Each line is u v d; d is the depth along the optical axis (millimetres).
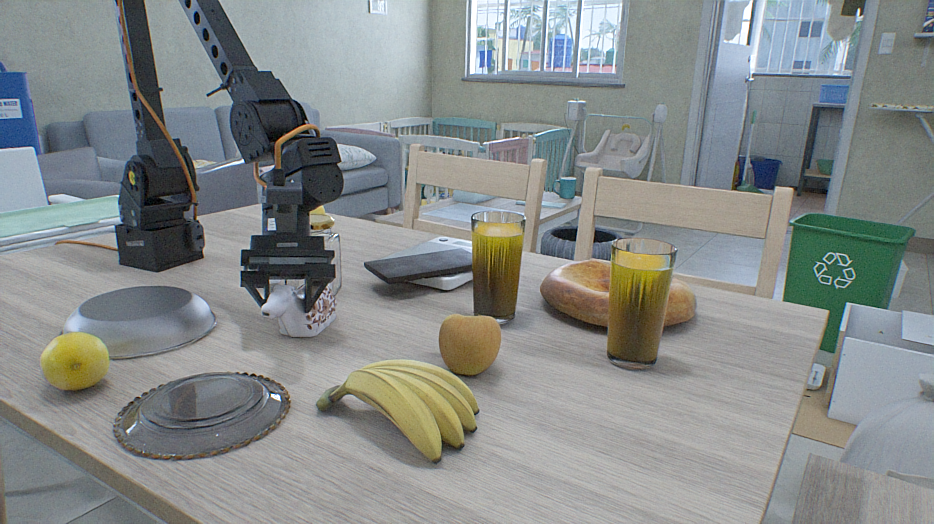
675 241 4201
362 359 748
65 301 899
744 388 704
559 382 707
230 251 1150
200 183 2053
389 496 514
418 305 919
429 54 5649
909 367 1935
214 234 1257
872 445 1504
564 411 648
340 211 3870
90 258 1090
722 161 5174
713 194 1279
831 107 5528
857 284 2462
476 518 492
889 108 3743
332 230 1309
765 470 561
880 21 3905
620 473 551
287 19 4306
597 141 5059
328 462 555
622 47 4801
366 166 4141
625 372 734
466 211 2833
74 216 1359
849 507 969
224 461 553
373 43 5036
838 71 5864
